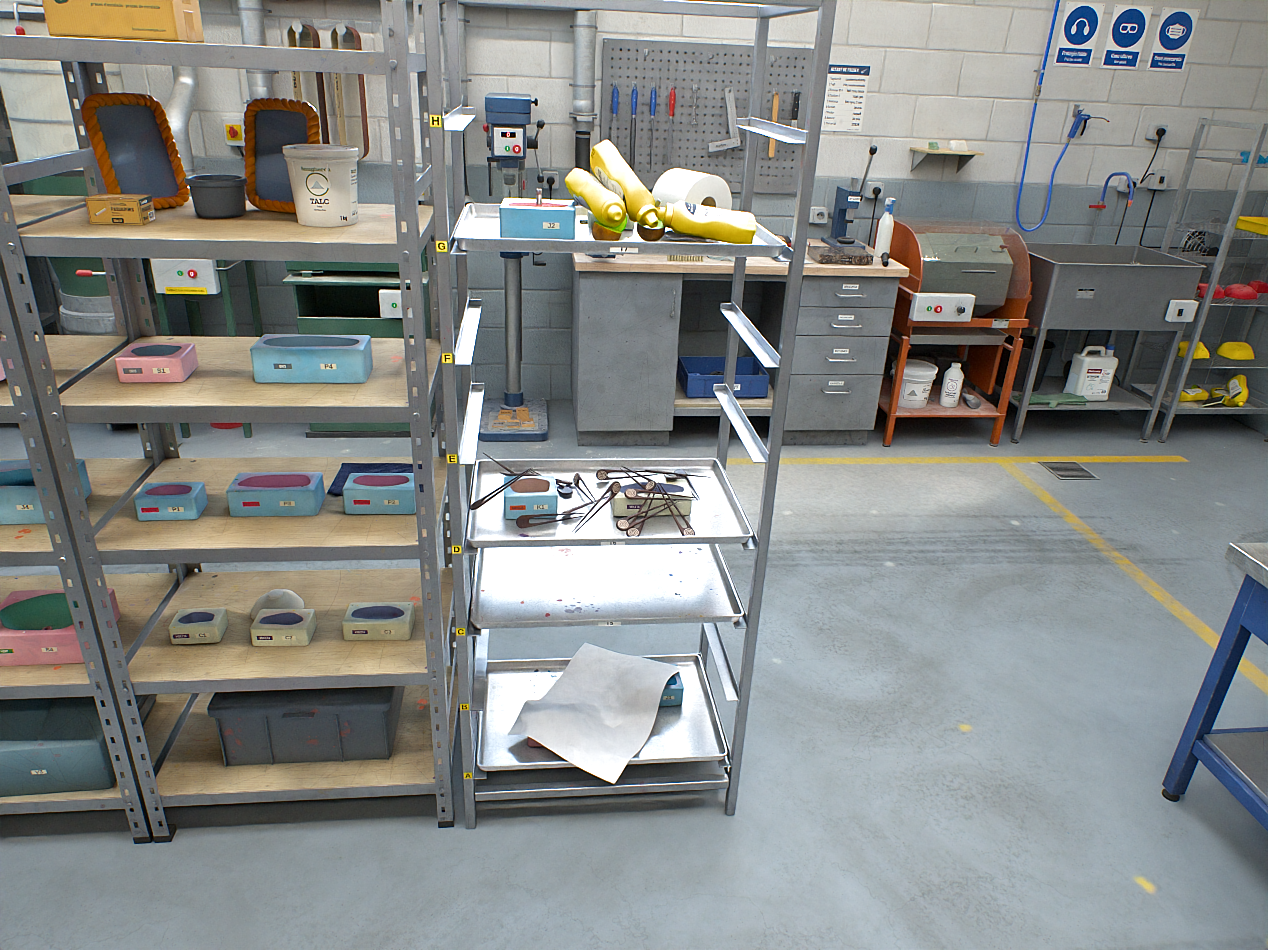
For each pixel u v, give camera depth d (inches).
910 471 161.87
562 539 70.82
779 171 171.56
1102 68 170.68
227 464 81.49
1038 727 99.11
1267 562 76.21
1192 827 86.61
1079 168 178.62
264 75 151.07
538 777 88.98
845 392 162.87
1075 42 167.88
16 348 59.70
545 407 178.15
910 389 170.74
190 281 147.44
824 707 100.68
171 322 172.18
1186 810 88.62
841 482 156.23
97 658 70.77
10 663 73.27
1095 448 176.01
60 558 66.45
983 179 177.45
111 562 67.45
